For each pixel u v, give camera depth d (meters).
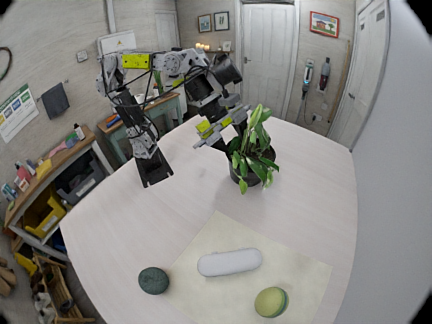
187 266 0.319
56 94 0.608
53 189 0.718
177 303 0.246
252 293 0.257
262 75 1.833
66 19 0.335
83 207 0.440
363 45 0.476
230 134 0.722
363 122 0.461
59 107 0.676
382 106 0.289
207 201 0.461
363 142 0.459
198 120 0.845
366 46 0.428
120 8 0.632
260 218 0.406
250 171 0.411
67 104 0.730
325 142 0.657
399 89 0.152
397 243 0.100
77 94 0.812
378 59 0.322
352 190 0.423
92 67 0.806
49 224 0.627
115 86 0.326
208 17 1.503
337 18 0.599
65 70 0.614
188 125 0.809
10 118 0.322
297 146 0.637
